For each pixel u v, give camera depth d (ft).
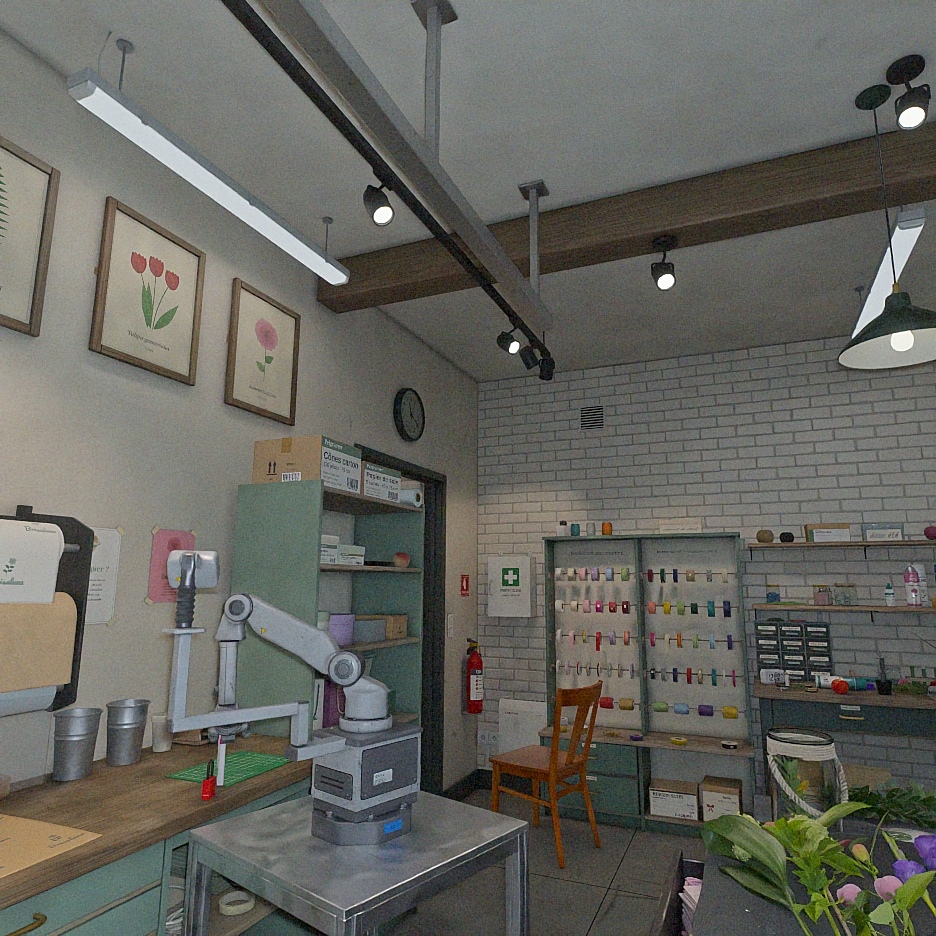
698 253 10.117
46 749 6.018
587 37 6.132
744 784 12.713
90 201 6.809
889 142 7.342
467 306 12.100
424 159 5.200
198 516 7.870
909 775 11.784
